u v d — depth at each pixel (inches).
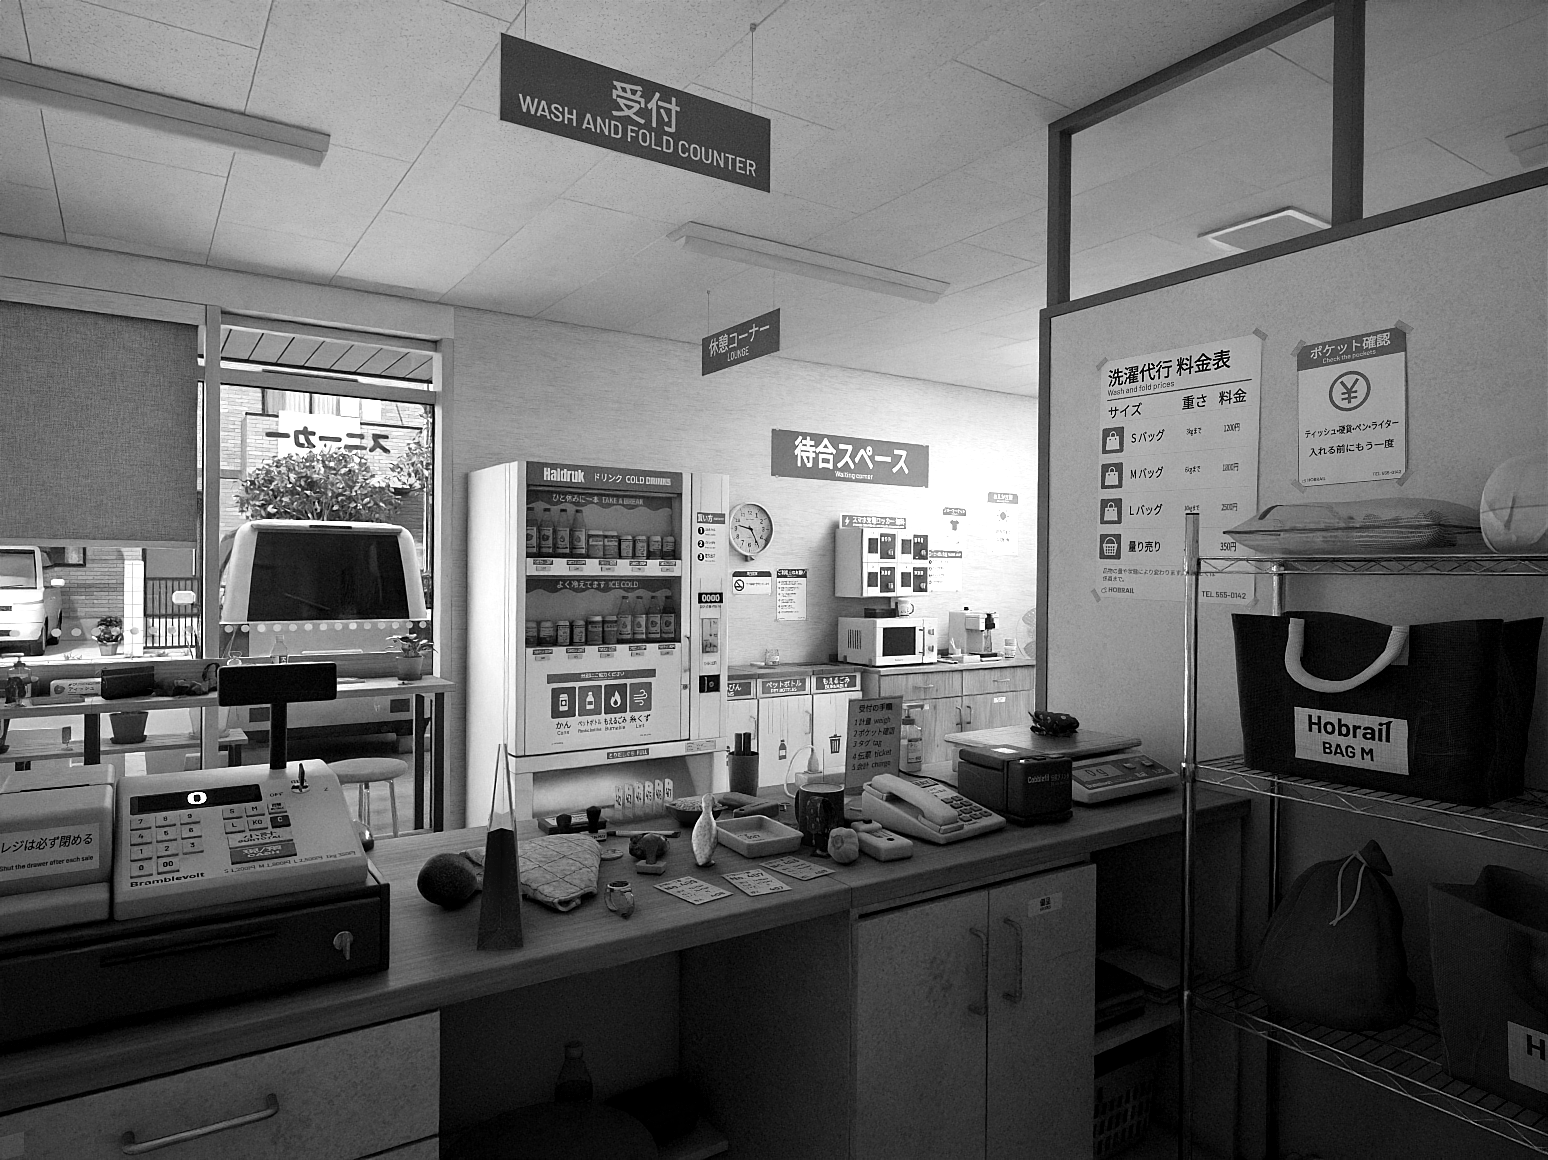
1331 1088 77.86
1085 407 98.18
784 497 217.90
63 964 38.30
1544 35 85.83
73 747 159.42
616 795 73.48
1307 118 101.79
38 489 145.18
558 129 75.24
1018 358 216.40
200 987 40.93
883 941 60.02
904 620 216.31
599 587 166.45
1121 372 94.58
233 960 41.61
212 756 155.93
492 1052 69.30
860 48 88.95
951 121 103.17
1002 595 257.54
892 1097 60.56
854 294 167.71
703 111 82.42
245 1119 39.28
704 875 60.37
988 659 230.82
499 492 161.69
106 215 133.10
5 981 37.30
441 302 175.13
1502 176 116.03
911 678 214.56
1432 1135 71.83
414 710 170.58
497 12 83.73
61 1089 36.98
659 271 155.80
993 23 84.71
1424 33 85.67
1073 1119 70.30
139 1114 38.45
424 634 283.95
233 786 49.94
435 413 179.22
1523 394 67.33
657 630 169.40
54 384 146.23
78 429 147.89
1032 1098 67.82
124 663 147.53
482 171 117.24
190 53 90.87
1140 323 92.88
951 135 106.47
